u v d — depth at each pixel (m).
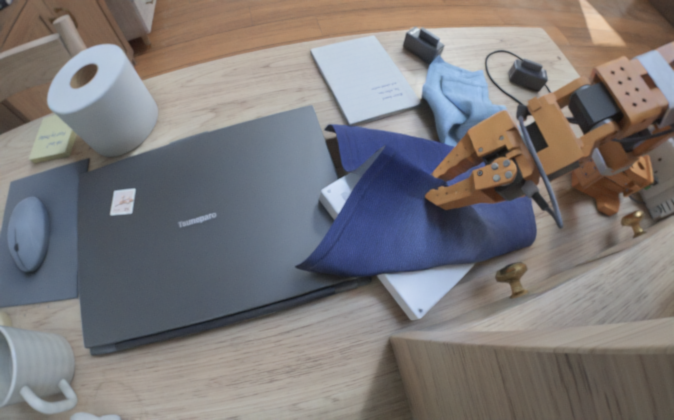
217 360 0.279
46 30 0.686
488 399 0.113
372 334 0.295
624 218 0.308
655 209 0.361
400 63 0.432
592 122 0.181
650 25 1.999
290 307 0.288
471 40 0.466
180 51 1.444
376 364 0.285
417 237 0.283
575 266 0.327
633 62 0.170
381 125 0.387
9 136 0.367
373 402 0.271
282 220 0.314
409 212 0.287
